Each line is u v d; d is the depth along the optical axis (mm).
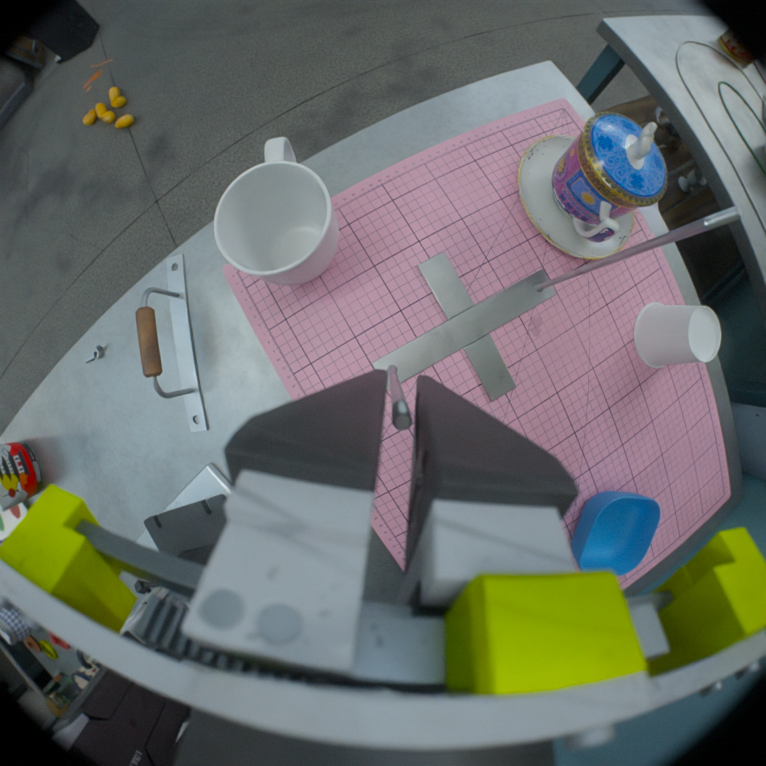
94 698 97
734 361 617
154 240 1120
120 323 332
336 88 1056
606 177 203
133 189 1107
